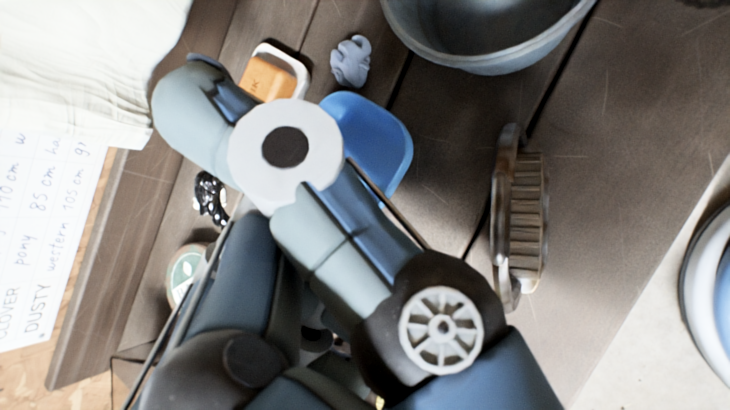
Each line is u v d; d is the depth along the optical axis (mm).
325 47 395
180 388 67
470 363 75
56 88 201
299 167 93
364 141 367
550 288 302
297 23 410
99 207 432
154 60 244
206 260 146
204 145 101
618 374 1002
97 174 414
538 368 83
